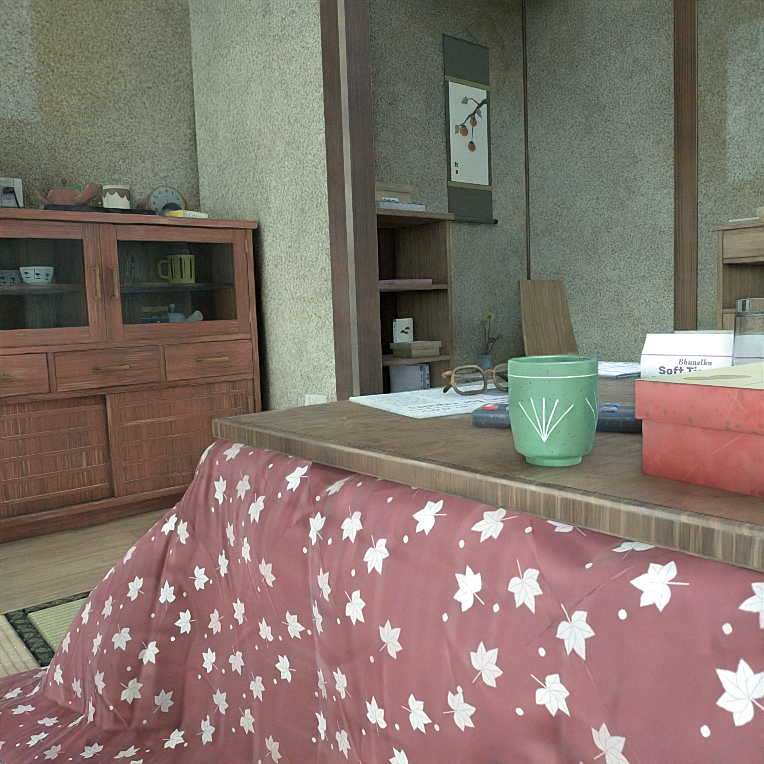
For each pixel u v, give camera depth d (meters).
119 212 1.889
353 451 0.657
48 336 1.766
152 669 0.823
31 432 1.776
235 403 2.119
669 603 0.400
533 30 3.452
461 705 0.504
